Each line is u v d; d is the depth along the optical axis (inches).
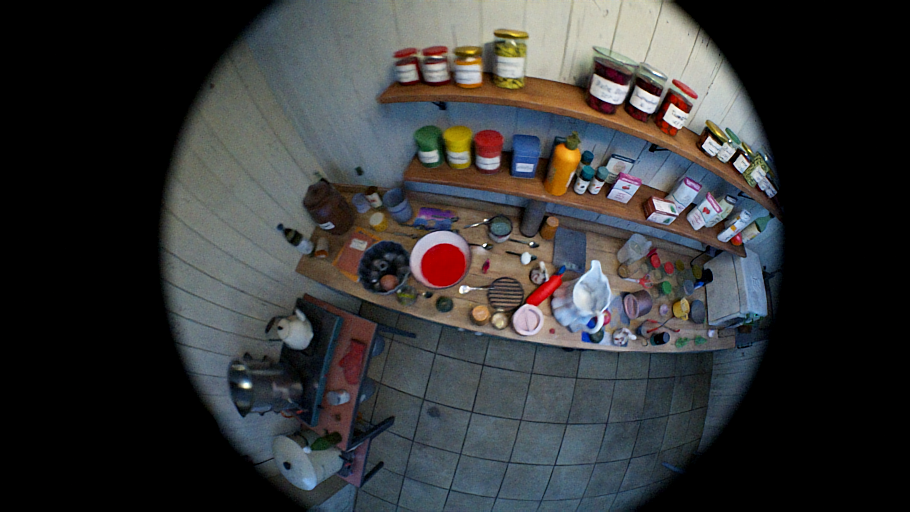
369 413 55.00
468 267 37.32
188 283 14.85
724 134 11.74
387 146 35.35
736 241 20.52
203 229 17.79
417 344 66.25
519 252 40.93
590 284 31.07
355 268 39.16
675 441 37.91
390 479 43.16
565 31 14.31
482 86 18.75
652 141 15.76
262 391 20.30
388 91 19.82
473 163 30.27
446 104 26.21
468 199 43.58
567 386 57.31
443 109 26.75
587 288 33.85
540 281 36.06
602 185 25.28
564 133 25.92
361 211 46.69
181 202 12.74
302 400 29.94
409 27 16.69
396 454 48.34
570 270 38.12
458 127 26.83
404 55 16.63
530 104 17.30
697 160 14.59
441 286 37.07
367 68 21.89
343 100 26.93
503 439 50.89
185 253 14.37
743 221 17.47
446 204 46.24
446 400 57.76
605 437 46.66
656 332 31.52
